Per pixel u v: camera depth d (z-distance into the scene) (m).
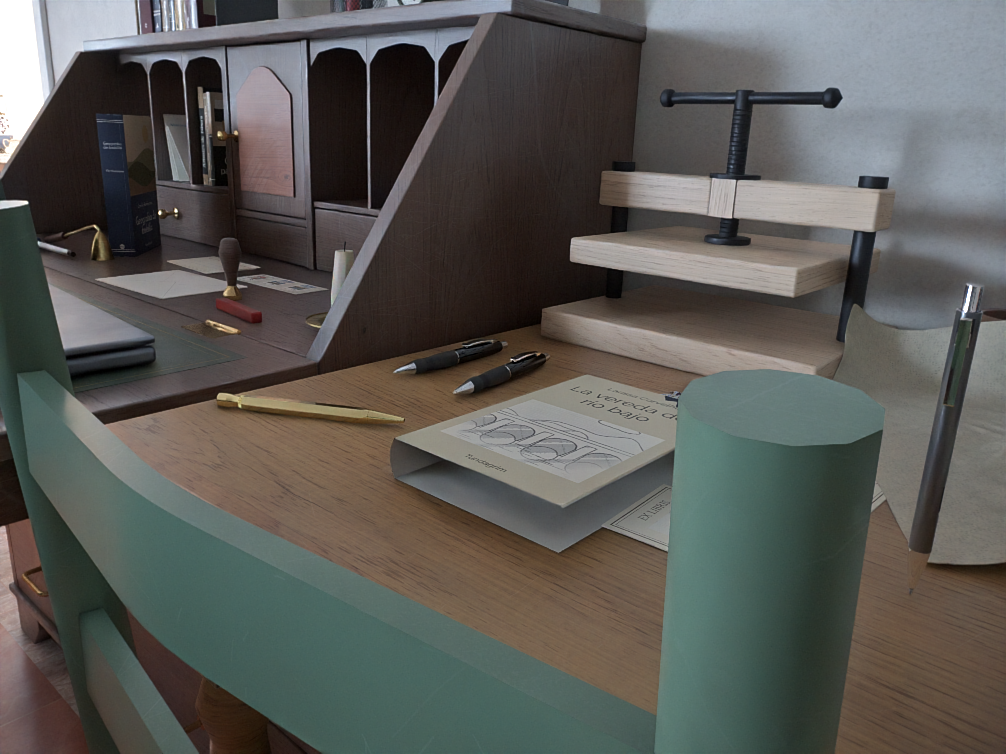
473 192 0.789
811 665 0.111
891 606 0.352
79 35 1.996
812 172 0.867
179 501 0.215
